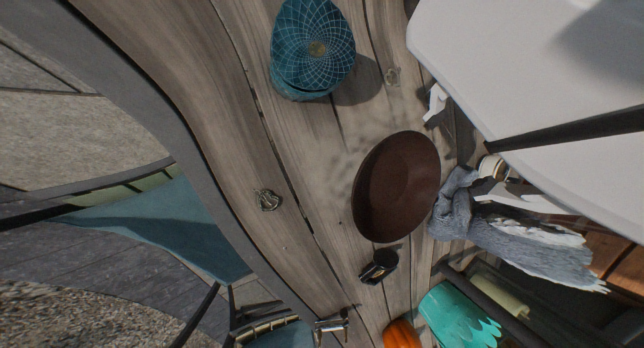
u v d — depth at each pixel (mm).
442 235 348
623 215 86
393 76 255
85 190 389
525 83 77
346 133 257
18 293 773
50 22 146
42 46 148
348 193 288
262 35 178
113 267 816
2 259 729
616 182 81
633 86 69
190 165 191
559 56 72
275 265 281
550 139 78
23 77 614
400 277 437
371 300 427
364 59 230
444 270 489
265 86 200
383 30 225
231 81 182
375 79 246
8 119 630
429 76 279
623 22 66
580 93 73
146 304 919
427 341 734
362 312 436
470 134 374
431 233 371
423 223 391
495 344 535
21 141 645
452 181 360
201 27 160
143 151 705
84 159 678
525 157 89
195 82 169
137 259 832
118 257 807
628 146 75
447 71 96
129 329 936
